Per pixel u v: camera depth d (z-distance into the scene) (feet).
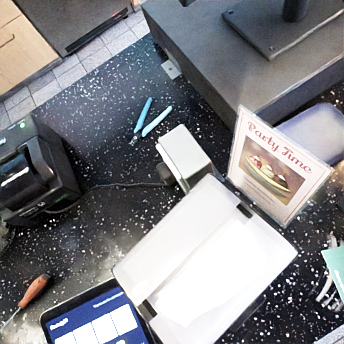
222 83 1.732
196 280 1.170
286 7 1.665
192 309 1.163
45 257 1.987
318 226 1.638
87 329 1.623
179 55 2.001
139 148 2.114
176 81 2.249
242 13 1.841
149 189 1.977
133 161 2.087
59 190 1.850
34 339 1.805
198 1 2.024
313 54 1.651
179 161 1.632
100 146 2.206
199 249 1.329
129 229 1.910
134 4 5.978
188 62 1.900
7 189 1.756
